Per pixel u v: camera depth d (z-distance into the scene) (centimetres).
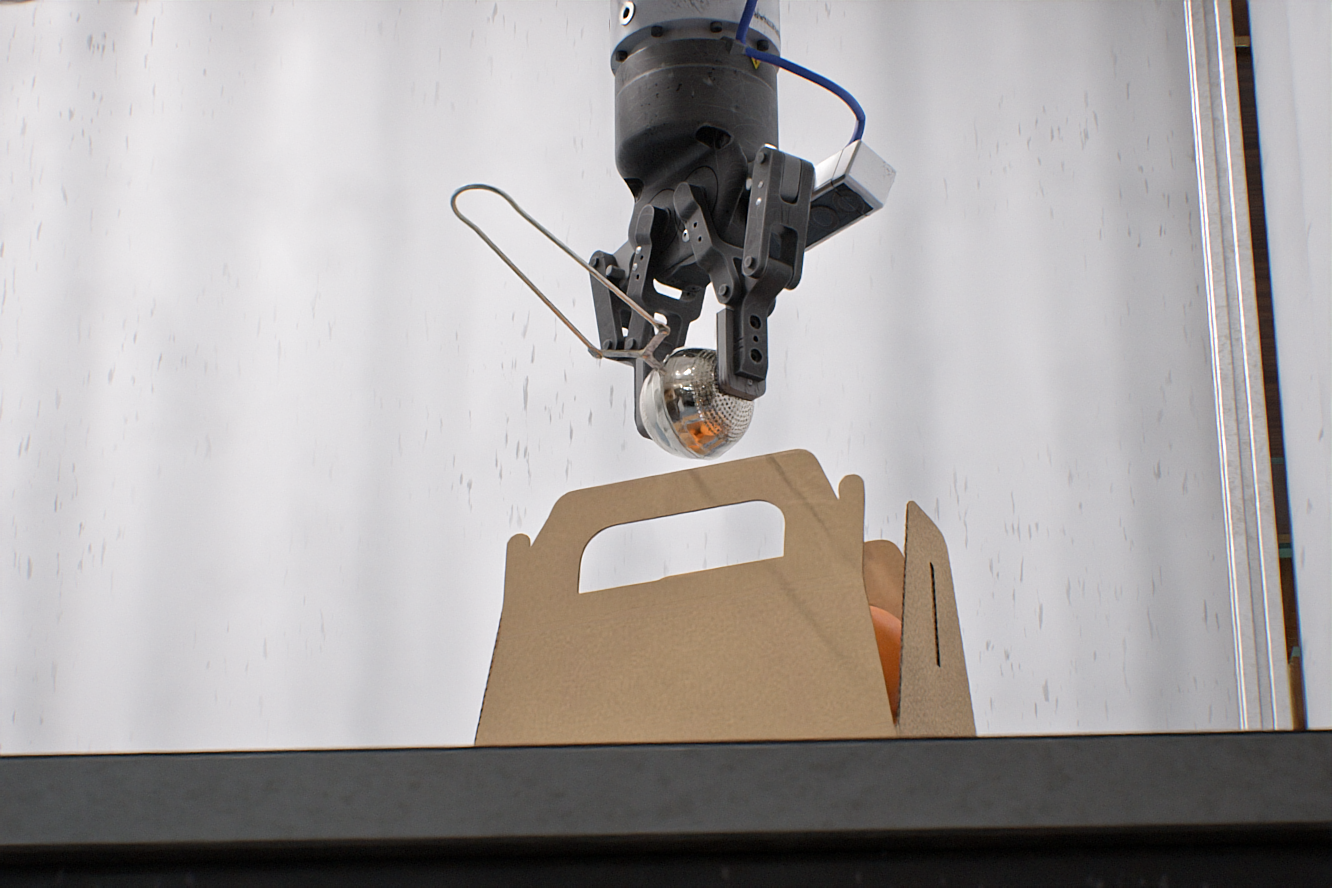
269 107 230.6
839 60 227.9
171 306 223.4
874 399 216.4
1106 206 221.6
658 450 216.9
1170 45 227.6
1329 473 189.9
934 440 216.2
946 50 228.6
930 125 226.2
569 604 132.2
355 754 83.2
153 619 213.7
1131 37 227.8
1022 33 228.0
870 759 82.3
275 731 209.4
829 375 217.7
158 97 230.9
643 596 130.8
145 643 212.9
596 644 130.8
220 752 83.7
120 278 225.4
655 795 82.2
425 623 213.1
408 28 231.9
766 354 138.4
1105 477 213.1
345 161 227.0
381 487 216.7
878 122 225.5
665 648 129.3
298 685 210.4
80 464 219.6
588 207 224.1
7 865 83.7
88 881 83.3
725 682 127.4
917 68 228.1
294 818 82.6
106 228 227.2
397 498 216.6
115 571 215.6
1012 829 81.3
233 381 221.6
